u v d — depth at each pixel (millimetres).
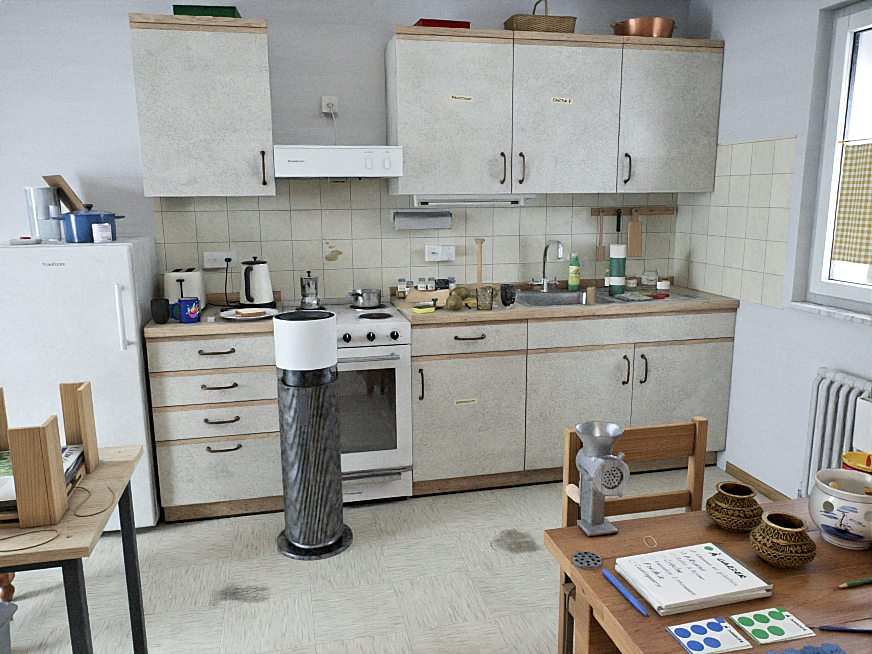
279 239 3384
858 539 1280
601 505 1378
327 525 2738
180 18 2808
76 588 1405
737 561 1220
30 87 3022
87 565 2677
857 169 2722
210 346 2840
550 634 2237
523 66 3160
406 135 3101
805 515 1442
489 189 3234
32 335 2643
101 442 2777
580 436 1342
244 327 2837
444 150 3152
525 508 3130
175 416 2863
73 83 3057
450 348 3078
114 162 3154
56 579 2581
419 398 3086
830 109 2809
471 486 3304
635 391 3333
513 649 2165
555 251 3721
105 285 2668
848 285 2765
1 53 2974
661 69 3312
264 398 2932
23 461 1408
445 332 3058
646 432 1695
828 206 2845
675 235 3863
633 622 1088
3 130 3031
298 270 3433
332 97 3270
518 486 3360
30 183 3094
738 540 1342
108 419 2766
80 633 1425
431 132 3123
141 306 2833
